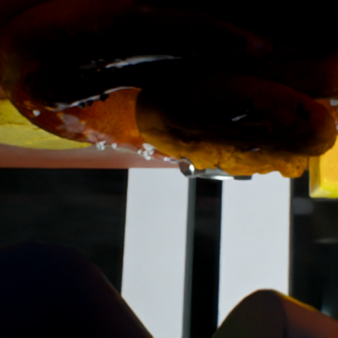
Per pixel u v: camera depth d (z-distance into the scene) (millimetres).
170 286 534
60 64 215
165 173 550
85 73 223
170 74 244
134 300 538
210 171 423
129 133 280
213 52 212
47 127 262
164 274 536
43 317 58
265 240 505
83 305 61
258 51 221
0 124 342
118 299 66
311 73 240
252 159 251
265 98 213
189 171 411
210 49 211
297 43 245
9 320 58
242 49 215
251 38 216
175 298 531
